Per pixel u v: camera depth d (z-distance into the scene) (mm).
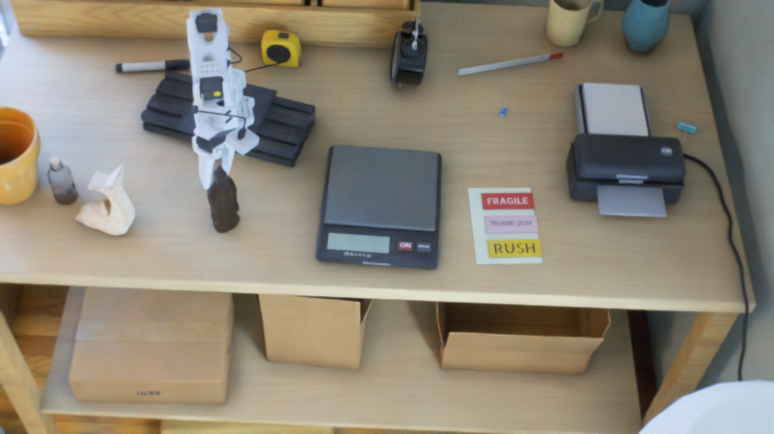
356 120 1902
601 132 1849
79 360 2096
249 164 1830
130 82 1943
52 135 1857
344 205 1738
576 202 1801
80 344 2119
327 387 2189
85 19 1977
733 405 929
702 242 1757
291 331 2112
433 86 1961
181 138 1857
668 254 1740
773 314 1714
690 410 822
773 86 1754
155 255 1705
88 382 2077
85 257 1698
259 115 1839
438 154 1825
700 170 1856
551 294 1684
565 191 1816
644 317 2506
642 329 2494
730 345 1914
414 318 2300
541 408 2175
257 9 1947
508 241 1743
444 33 2051
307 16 1958
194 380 2078
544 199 1803
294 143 1812
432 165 1798
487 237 1748
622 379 2222
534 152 1868
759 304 1779
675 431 805
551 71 1996
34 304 2637
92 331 2138
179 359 2106
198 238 1729
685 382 1936
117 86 1936
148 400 2139
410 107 1926
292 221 1757
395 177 1779
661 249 1746
